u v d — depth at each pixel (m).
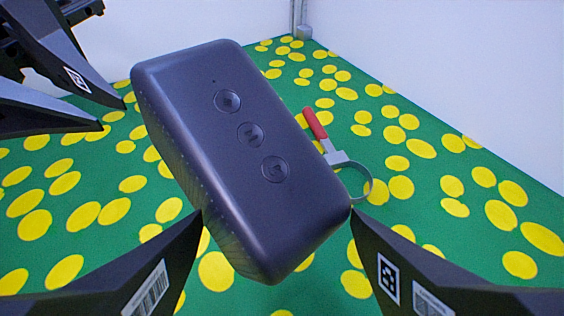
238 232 0.096
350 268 0.351
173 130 0.101
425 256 0.081
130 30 0.606
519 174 0.456
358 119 0.558
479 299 0.055
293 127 0.119
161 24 0.633
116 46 0.612
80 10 0.181
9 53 0.156
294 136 0.117
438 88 0.531
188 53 0.115
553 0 0.345
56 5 0.158
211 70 0.115
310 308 0.320
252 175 0.103
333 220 0.111
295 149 0.114
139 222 0.399
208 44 0.123
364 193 0.432
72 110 0.132
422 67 0.542
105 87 0.144
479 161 0.477
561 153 0.403
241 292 0.332
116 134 0.532
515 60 0.405
